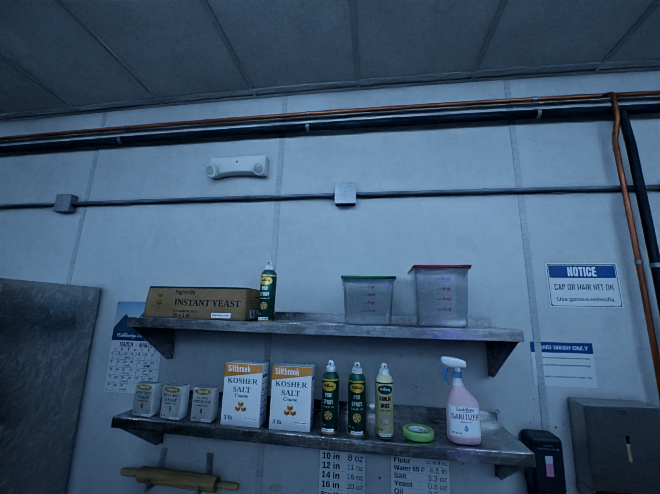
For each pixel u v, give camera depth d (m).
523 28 1.260
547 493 1.069
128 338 1.519
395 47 1.377
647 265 1.258
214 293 1.206
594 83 1.464
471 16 1.218
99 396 1.477
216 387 1.166
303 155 1.605
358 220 1.483
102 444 1.423
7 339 1.167
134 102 1.781
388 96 1.610
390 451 0.983
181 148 1.729
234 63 1.491
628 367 1.189
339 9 1.208
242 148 1.669
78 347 1.461
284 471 1.286
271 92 1.687
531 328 1.271
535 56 1.396
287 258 1.493
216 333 1.462
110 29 1.313
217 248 1.559
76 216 1.733
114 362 1.502
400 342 1.334
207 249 1.566
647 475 1.026
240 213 1.584
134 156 1.766
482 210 1.408
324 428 1.052
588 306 1.255
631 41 1.294
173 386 1.160
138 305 1.551
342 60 1.458
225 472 1.319
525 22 1.233
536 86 1.503
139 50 1.423
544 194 1.383
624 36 1.269
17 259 1.728
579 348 1.227
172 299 1.227
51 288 1.337
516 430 1.198
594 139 1.405
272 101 1.709
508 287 1.319
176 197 1.662
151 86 1.658
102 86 1.663
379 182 1.511
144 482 1.286
